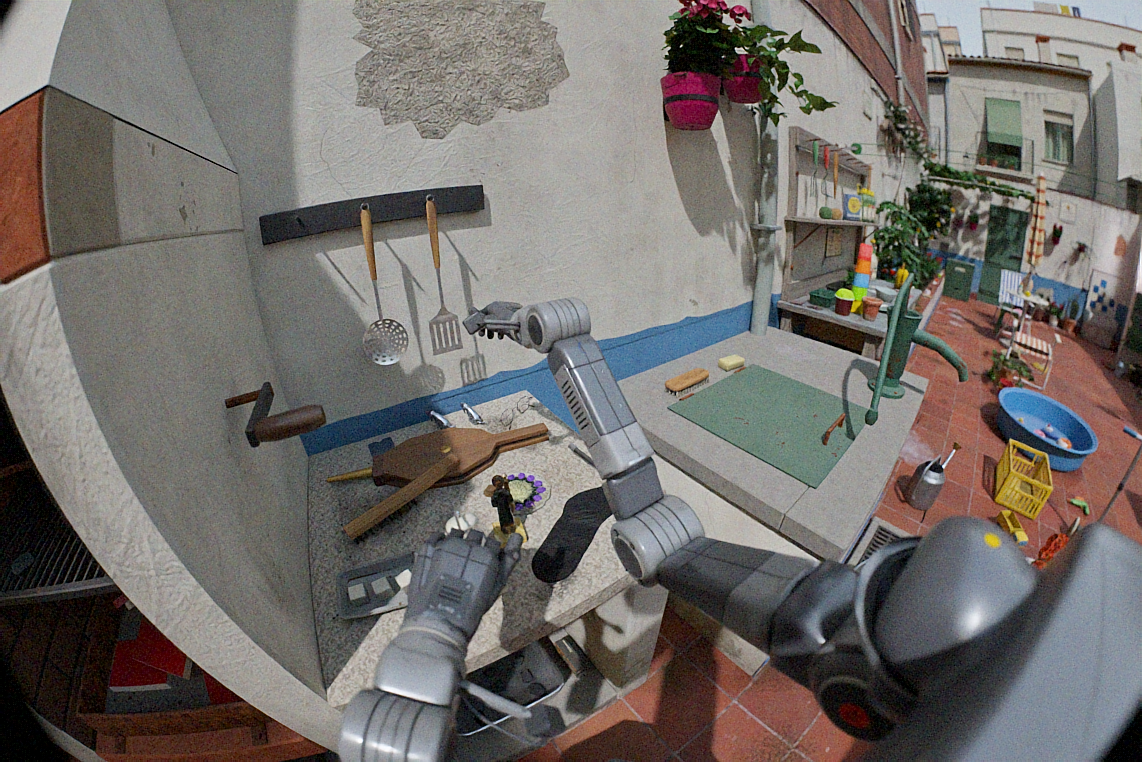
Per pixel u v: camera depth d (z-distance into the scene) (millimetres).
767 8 1092
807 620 185
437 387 918
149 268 210
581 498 658
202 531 213
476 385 979
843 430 896
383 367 821
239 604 218
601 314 1161
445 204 784
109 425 126
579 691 814
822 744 551
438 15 629
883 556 176
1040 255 2355
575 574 503
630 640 656
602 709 794
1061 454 1079
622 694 806
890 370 1028
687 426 1003
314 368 722
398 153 703
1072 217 2900
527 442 814
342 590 418
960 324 3812
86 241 112
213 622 184
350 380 780
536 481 697
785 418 985
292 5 439
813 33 1496
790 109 1496
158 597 147
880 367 780
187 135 291
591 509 631
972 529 117
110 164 130
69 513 92
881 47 2387
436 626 228
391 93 646
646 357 1335
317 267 674
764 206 1431
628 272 1176
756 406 1060
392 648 197
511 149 849
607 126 979
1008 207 4098
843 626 170
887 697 97
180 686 221
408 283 806
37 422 75
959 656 77
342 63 560
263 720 249
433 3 610
